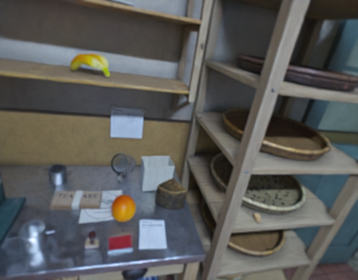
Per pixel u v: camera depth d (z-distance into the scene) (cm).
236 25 104.0
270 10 104.5
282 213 89.5
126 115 110.6
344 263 188.8
